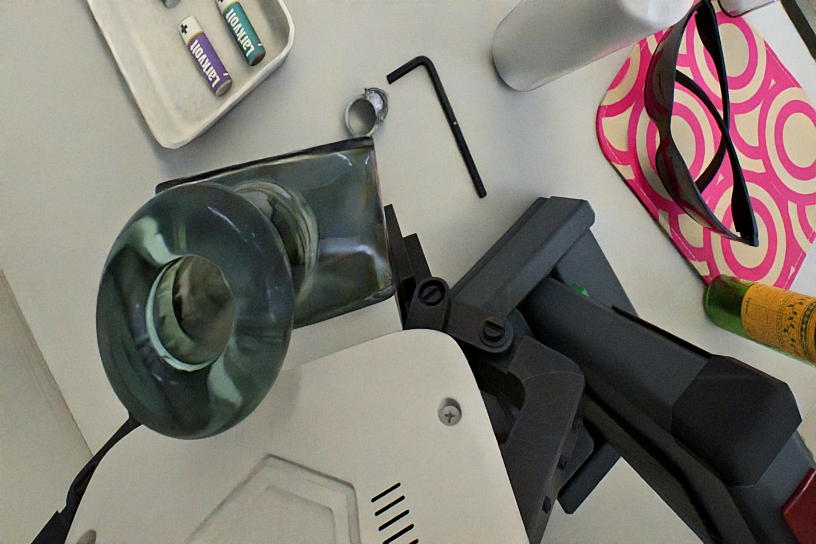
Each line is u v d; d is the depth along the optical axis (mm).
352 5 301
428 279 135
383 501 74
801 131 312
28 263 265
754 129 309
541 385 106
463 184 292
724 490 107
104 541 78
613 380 154
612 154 298
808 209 306
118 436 118
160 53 284
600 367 163
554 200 265
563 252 230
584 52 206
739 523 109
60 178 273
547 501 86
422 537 68
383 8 302
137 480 86
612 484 277
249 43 275
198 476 84
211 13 290
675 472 131
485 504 71
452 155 294
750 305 257
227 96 284
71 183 273
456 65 301
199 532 76
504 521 69
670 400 126
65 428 275
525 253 237
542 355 113
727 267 296
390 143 292
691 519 135
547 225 244
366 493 75
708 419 109
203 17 289
